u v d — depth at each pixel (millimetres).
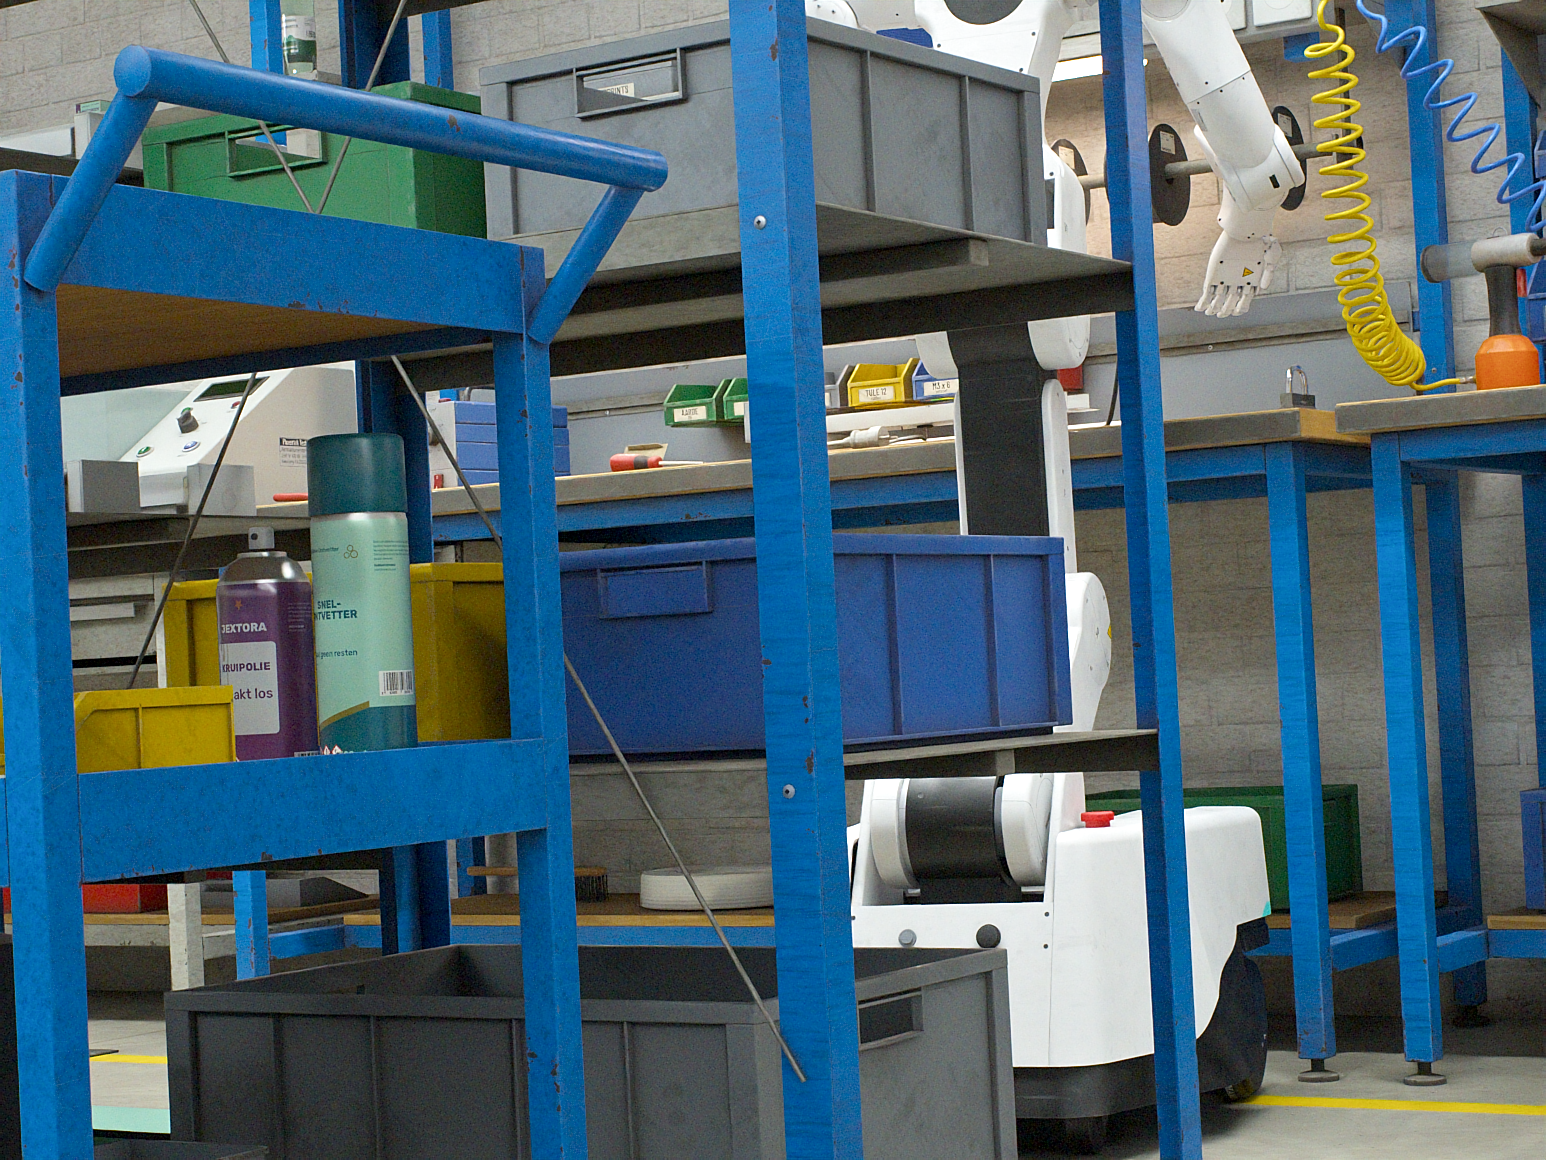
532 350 2038
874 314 2782
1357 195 4076
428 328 2095
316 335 2104
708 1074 2299
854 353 5168
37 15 6317
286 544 3164
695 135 2371
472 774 1958
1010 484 3909
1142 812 2642
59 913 1649
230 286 1791
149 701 1775
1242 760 4875
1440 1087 3969
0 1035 2197
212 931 5447
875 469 4386
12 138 2902
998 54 3940
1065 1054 3489
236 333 2069
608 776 2219
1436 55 4648
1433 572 4607
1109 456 4236
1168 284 4941
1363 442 4226
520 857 2035
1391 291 4654
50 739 1650
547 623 2035
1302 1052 4084
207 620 2648
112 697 1750
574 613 2442
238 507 3083
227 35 6037
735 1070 2276
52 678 1654
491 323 2001
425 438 3067
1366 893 4657
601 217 2001
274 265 1825
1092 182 4777
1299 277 4818
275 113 1686
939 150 2512
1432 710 4705
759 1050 2269
